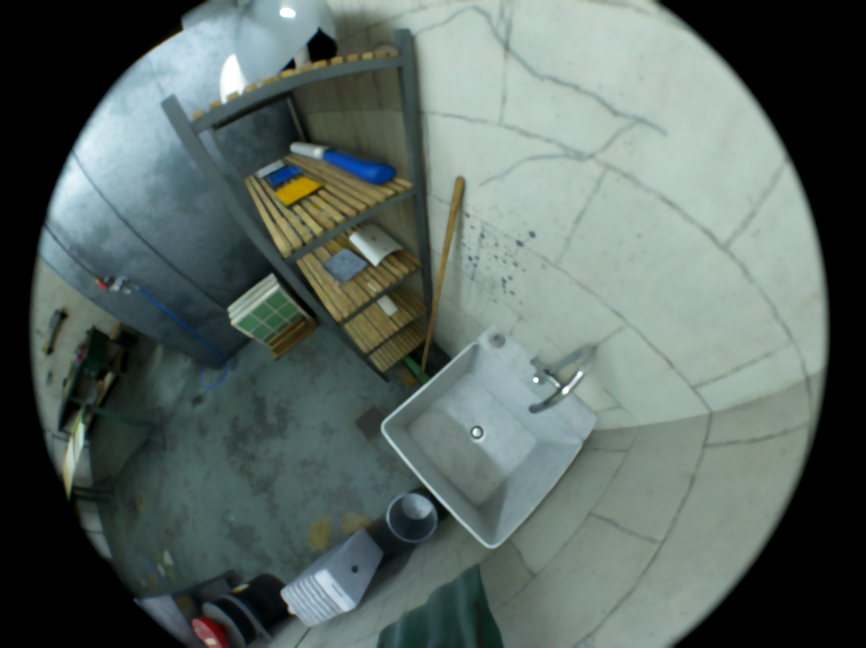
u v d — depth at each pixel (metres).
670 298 0.266
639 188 0.216
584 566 0.258
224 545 0.917
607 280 0.363
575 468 0.609
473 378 1.035
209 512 1.040
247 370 1.683
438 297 0.836
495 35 0.176
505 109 0.283
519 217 0.443
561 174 0.304
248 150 0.871
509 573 0.392
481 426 0.923
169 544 0.755
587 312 0.453
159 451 1.234
